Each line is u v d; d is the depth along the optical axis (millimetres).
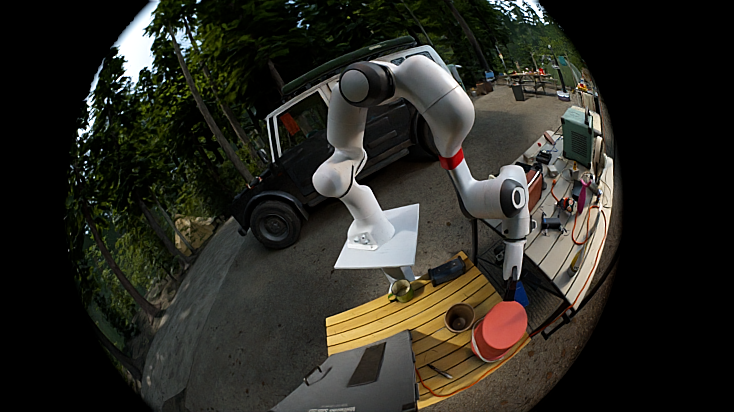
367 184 3129
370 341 603
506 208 259
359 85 277
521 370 230
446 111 251
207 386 784
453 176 374
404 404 153
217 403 579
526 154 527
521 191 251
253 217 2404
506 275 294
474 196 344
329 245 2198
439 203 1755
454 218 1472
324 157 2326
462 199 385
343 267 701
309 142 2221
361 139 498
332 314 1318
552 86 1944
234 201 2626
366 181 3263
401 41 1670
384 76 262
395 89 292
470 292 543
